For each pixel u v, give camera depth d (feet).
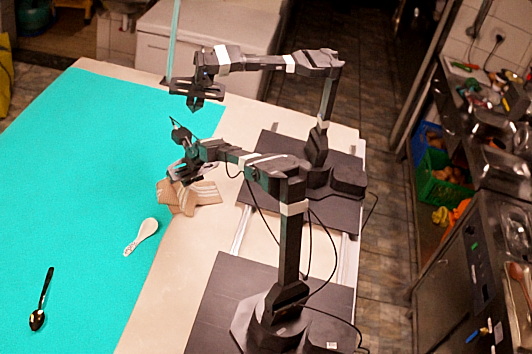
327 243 4.395
